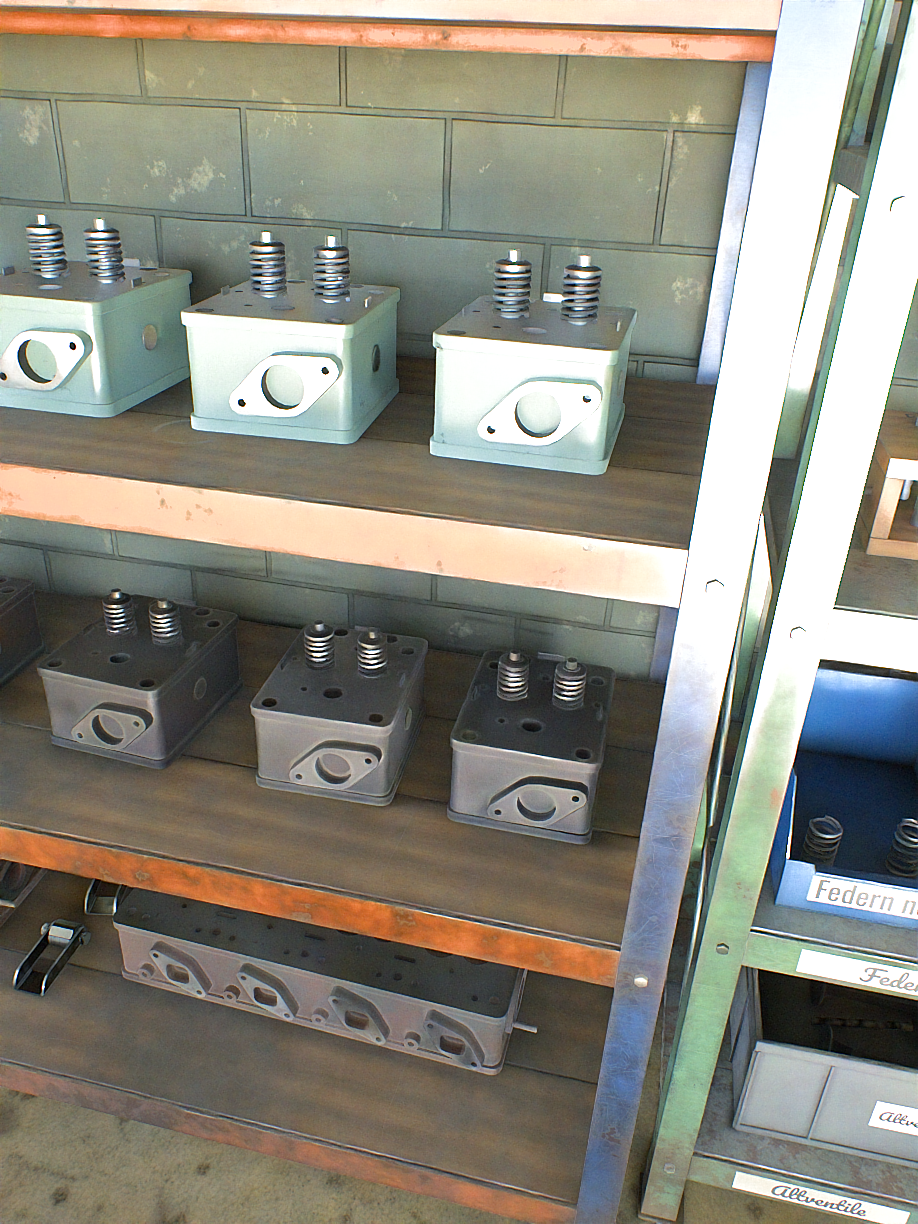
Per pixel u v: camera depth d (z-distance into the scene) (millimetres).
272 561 1420
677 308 1132
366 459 860
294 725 1060
